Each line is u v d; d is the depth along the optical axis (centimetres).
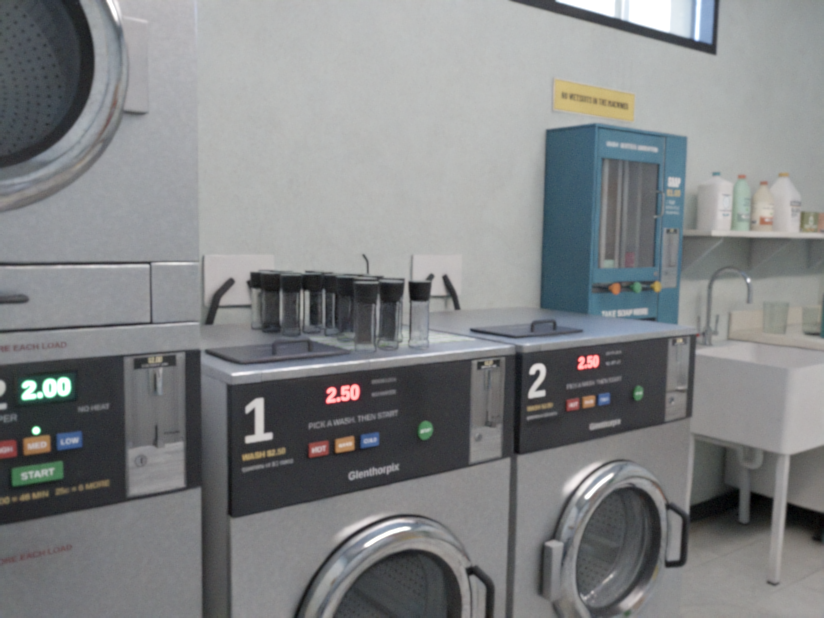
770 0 366.7
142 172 122.4
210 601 146.7
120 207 120.9
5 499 114.3
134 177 121.8
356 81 234.9
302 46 223.1
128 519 126.0
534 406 180.4
